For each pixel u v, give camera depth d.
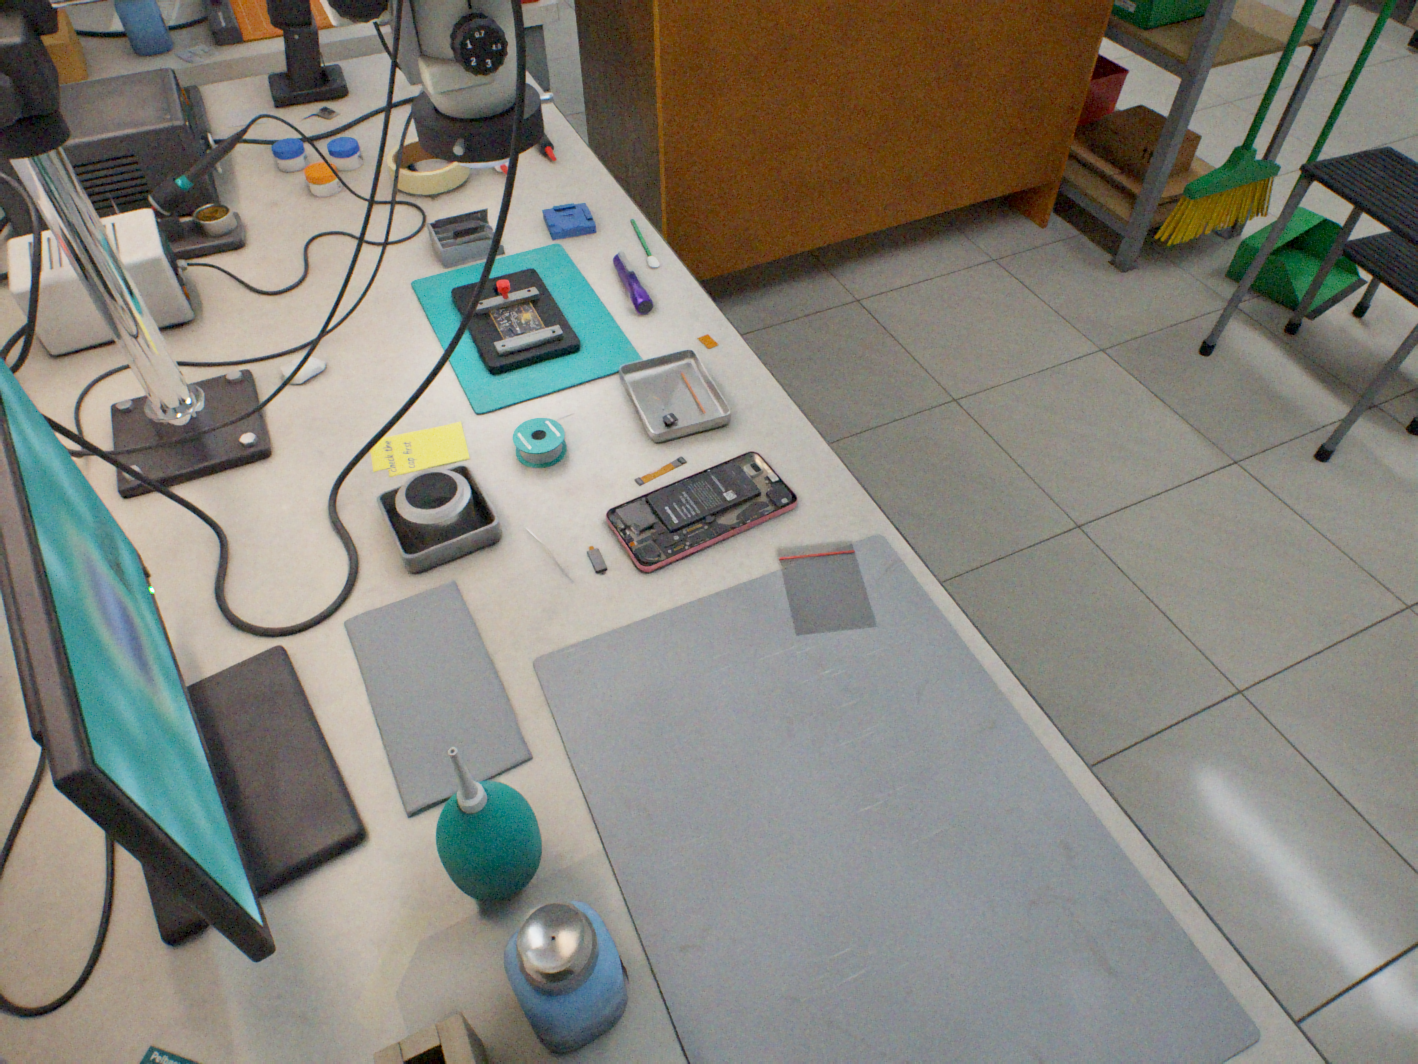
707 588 0.721
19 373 0.887
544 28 3.359
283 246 1.029
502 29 0.685
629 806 0.603
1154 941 0.549
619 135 2.005
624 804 0.603
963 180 2.250
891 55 1.923
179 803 0.427
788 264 2.386
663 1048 0.513
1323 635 1.640
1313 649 1.621
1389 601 1.689
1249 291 2.313
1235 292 2.038
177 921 0.545
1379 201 1.751
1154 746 1.499
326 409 0.854
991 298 2.292
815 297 2.293
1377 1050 1.214
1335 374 2.105
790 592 0.715
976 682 0.664
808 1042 0.513
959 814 0.599
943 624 0.697
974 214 2.544
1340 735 1.512
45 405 0.857
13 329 0.931
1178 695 1.560
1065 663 1.601
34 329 0.843
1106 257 2.410
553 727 0.642
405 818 0.599
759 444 0.825
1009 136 2.220
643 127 1.866
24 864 0.579
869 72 1.927
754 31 1.754
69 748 0.337
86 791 0.337
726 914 0.558
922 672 0.669
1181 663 1.601
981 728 0.640
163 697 0.499
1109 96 2.588
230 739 0.622
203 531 0.758
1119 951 0.545
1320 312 2.255
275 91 1.240
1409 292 1.938
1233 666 1.598
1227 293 2.308
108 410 0.853
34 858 0.582
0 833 0.592
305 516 0.769
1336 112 2.103
